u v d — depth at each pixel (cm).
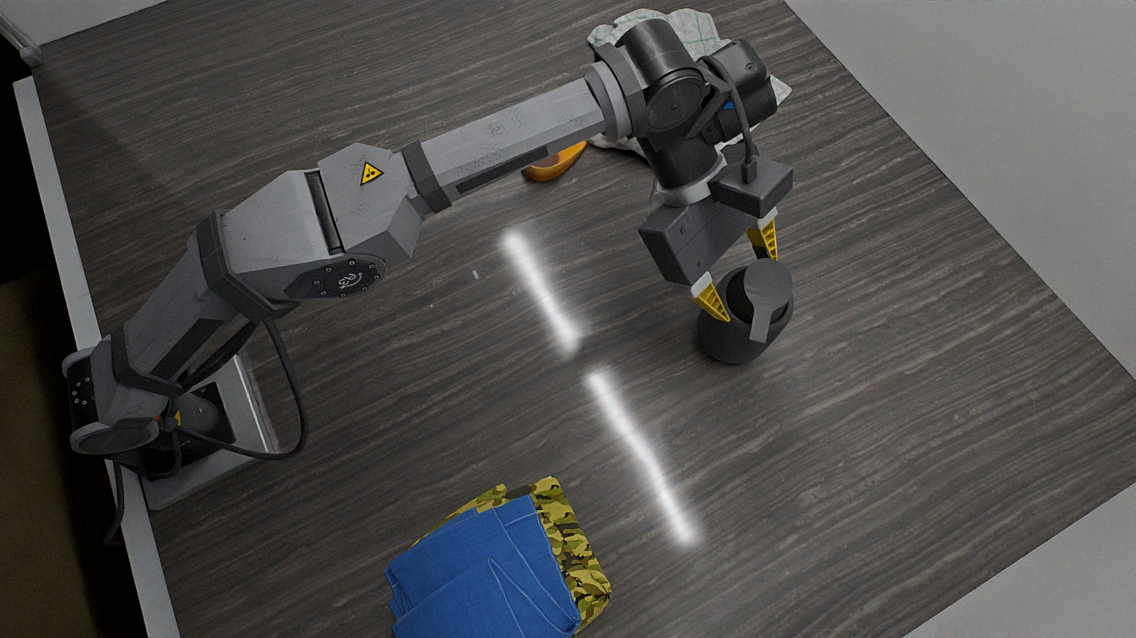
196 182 77.3
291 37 86.4
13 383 159.0
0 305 167.5
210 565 60.2
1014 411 65.3
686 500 62.1
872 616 58.0
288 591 59.2
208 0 89.3
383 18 87.6
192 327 43.0
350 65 84.3
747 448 64.1
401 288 71.4
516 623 53.8
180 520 61.8
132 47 85.9
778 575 59.4
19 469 150.6
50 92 83.0
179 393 48.6
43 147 79.9
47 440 153.3
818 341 68.5
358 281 43.3
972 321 69.2
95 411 48.8
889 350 68.0
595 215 74.9
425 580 56.7
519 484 62.9
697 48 83.8
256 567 60.1
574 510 61.9
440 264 72.6
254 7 88.6
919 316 69.5
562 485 62.8
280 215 40.5
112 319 70.2
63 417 155.5
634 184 76.6
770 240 57.7
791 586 59.0
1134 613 41.2
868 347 68.2
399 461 63.9
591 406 65.9
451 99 81.9
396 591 58.6
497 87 82.6
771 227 57.6
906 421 65.0
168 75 83.9
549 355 68.1
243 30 87.0
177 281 42.3
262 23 87.4
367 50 85.3
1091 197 62.0
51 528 145.3
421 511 61.9
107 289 71.7
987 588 57.4
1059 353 67.7
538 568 56.5
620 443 64.4
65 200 76.4
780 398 66.1
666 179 50.0
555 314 70.0
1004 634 47.8
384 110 81.3
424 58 84.7
